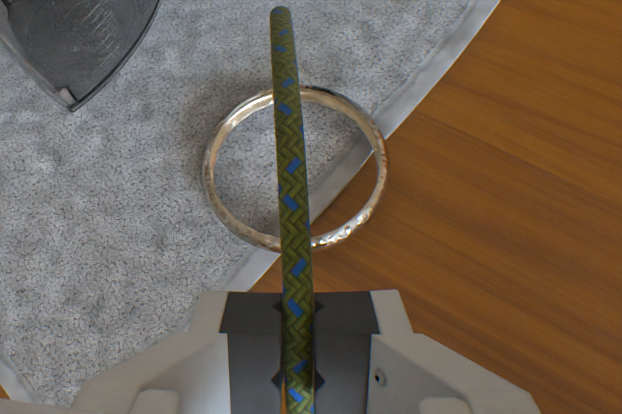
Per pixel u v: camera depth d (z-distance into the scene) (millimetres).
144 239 219
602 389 142
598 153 176
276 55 109
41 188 246
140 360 77
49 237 233
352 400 79
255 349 82
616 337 147
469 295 171
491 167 189
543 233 171
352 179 206
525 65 202
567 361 150
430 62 214
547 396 147
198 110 240
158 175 231
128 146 242
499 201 182
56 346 208
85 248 225
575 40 199
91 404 67
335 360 78
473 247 178
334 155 209
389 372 71
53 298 219
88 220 231
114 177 237
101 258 221
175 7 273
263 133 224
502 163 188
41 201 243
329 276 192
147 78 257
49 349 208
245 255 202
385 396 72
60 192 242
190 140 234
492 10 217
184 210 219
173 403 65
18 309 221
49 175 248
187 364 76
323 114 219
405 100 210
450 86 210
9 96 279
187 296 202
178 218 218
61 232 232
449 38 216
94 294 214
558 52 200
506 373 155
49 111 266
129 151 241
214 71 247
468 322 167
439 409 55
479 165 191
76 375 200
